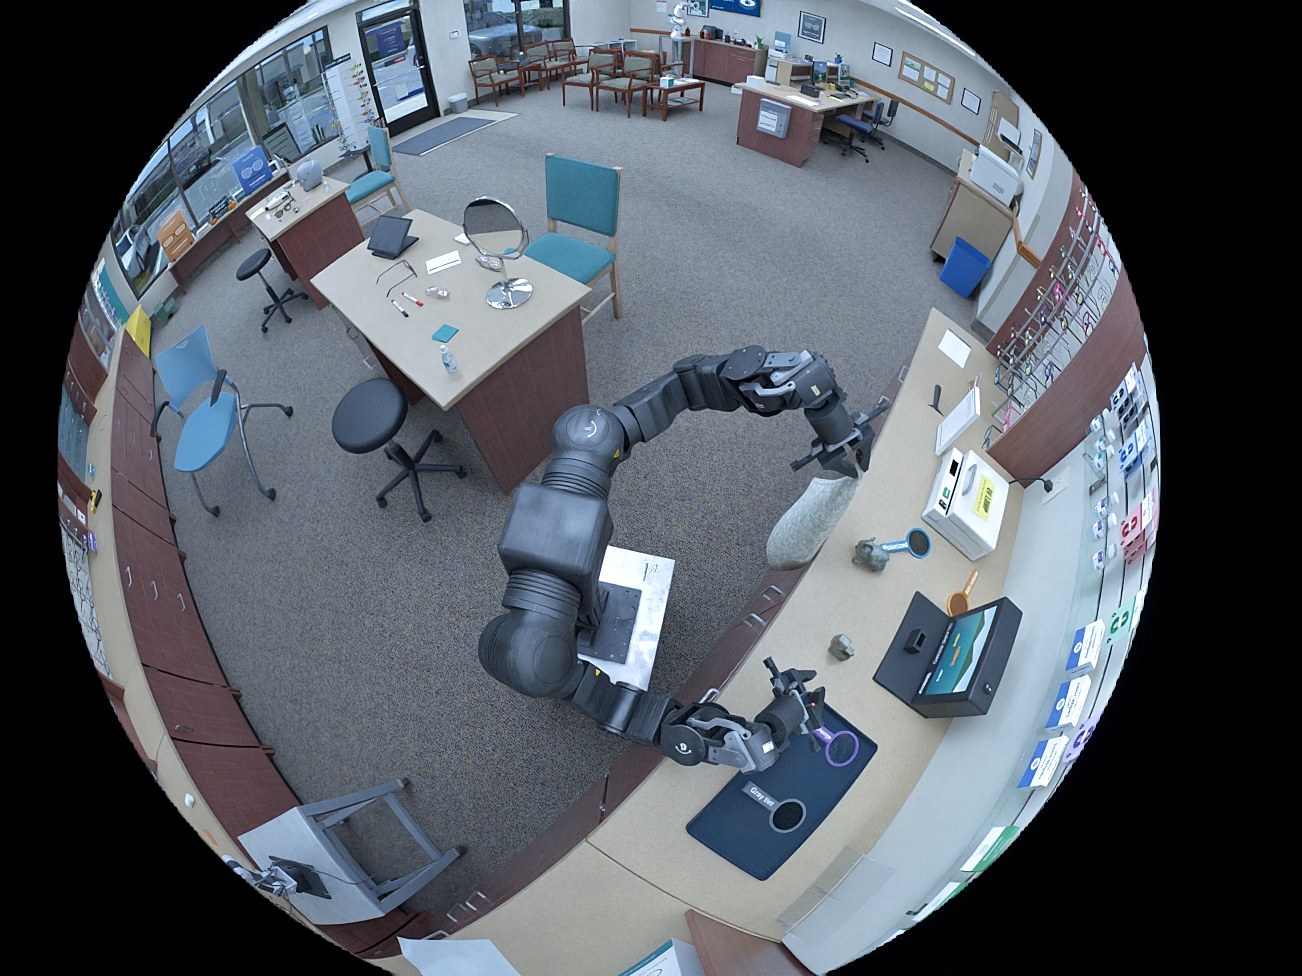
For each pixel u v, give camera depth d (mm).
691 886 515
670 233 2844
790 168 3551
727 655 1096
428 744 1396
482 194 3272
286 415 2156
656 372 2215
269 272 3039
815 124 3165
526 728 1443
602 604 1141
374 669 1534
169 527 1683
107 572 900
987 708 458
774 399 592
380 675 1523
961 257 2405
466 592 1701
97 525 1006
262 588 1680
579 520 523
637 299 2489
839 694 679
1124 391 361
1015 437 812
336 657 1547
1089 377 522
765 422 2058
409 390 2073
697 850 555
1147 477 267
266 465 2018
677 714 553
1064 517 596
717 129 4069
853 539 826
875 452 923
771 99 3120
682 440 2019
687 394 709
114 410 1467
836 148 4050
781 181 3366
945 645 659
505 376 1406
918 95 3572
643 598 1223
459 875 1113
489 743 1410
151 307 2959
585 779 1346
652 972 350
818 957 266
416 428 2092
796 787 597
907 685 659
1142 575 210
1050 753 223
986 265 2369
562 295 1432
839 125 4100
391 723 1428
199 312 2934
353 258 1665
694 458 1973
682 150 3667
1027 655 504
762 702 686
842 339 2336
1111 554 323
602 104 4604
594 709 540
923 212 3346
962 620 654
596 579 580
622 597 1217
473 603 1679
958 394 1206
